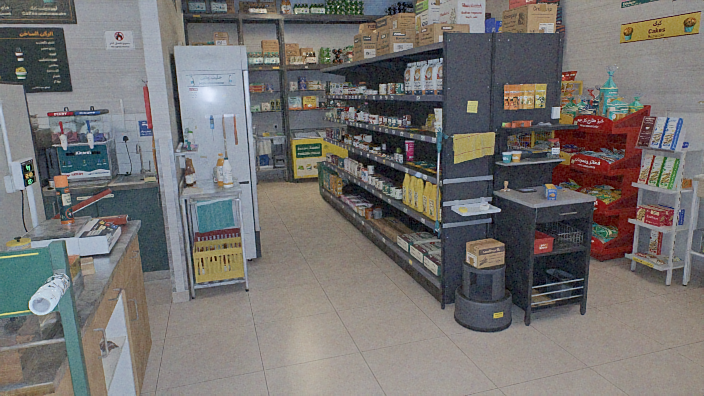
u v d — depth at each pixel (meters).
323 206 6.801
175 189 3.625
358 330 3.258
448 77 3.193
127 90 4.389
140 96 4.429
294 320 3.431
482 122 3.332
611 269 4.173
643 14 4.384
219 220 3.710
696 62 3.951
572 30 5.241
